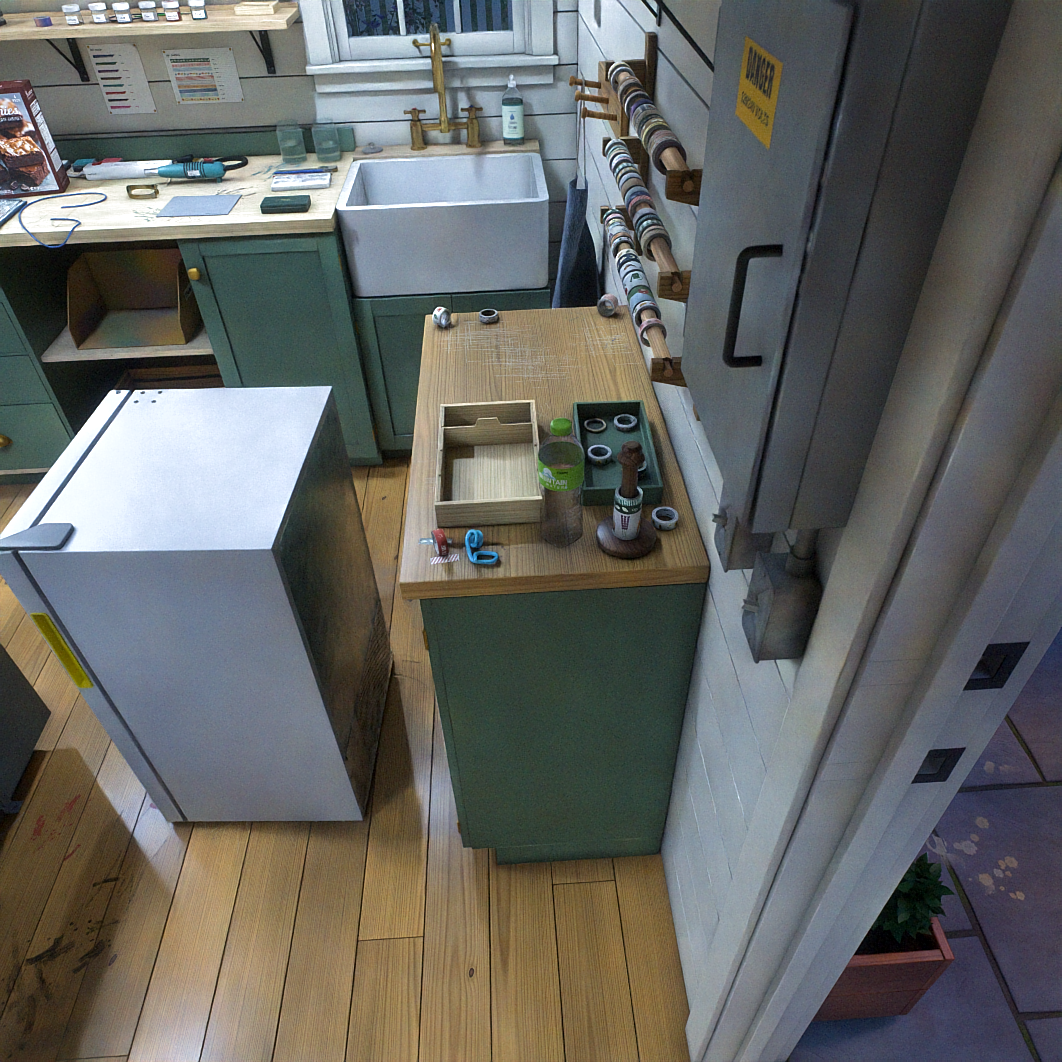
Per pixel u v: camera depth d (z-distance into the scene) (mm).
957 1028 1465
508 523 1215
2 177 2289
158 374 2869
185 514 1291
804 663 745
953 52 412
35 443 2615
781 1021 1248
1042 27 379
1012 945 1570
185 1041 1480
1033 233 415
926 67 416
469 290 2371
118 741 1580
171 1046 1475
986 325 451
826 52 424
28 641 2233
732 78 590
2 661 1764
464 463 1326
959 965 1546
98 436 1475
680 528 1198
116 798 1860
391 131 2575
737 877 1033
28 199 2321
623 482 1102
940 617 609
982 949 1567
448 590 1141
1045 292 430
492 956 1579
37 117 2245
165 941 1616
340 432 1637
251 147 2564
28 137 2243
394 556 2457
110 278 2584
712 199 663
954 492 524
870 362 534
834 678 676
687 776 1391
